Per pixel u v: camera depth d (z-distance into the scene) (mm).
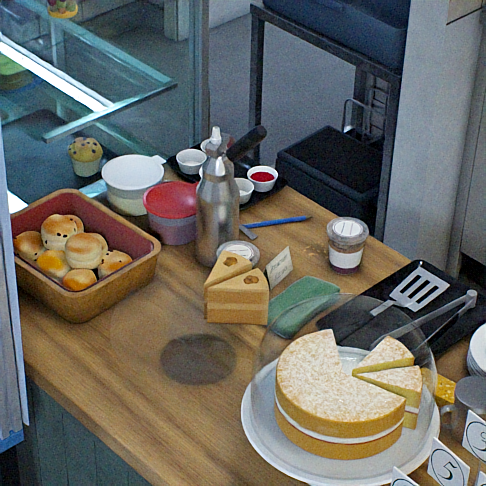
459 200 3588
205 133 2655
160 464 1914
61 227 2239
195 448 1942
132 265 2186
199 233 2273
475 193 3527
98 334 2152
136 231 2267
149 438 1957
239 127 4456
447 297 2251
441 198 3535
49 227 2239
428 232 3574
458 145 3463
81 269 2207
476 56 3311
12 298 1865
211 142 2179
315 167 3818
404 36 3316
